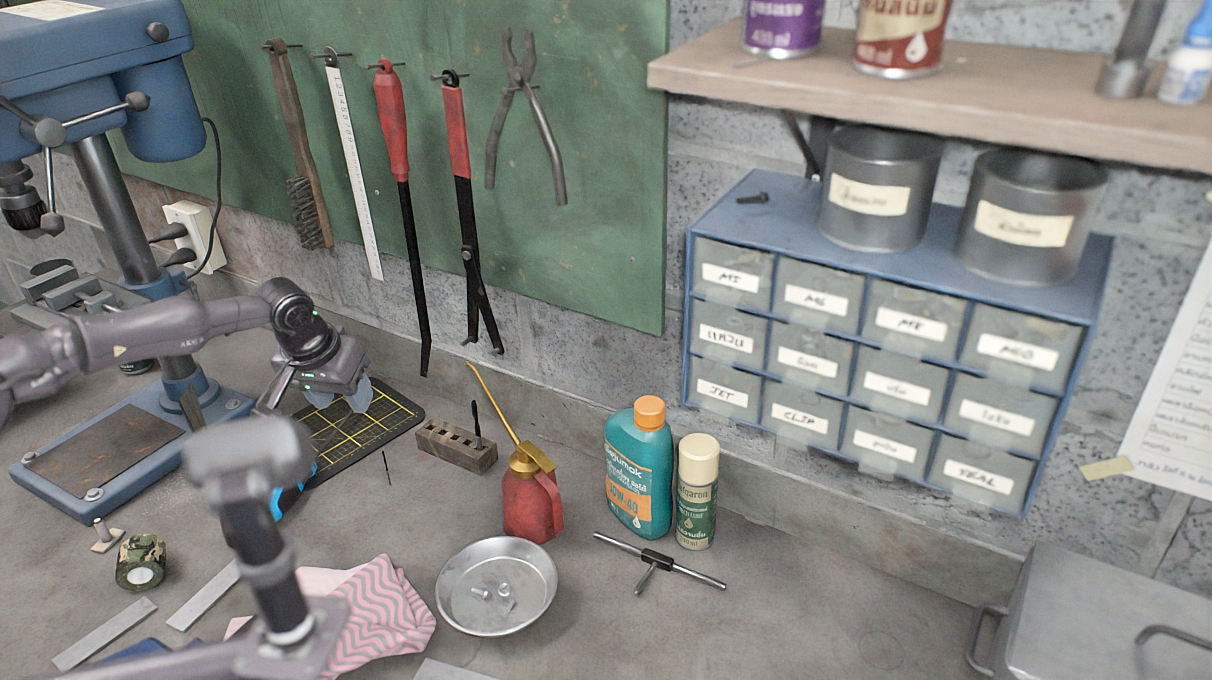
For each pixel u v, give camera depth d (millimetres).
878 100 594
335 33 1045
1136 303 746
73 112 1033
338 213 1227
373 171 1139
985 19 696
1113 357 781
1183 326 734
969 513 952
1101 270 677
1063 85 600
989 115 561
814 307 733
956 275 674
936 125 582
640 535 1110
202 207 1463
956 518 965
